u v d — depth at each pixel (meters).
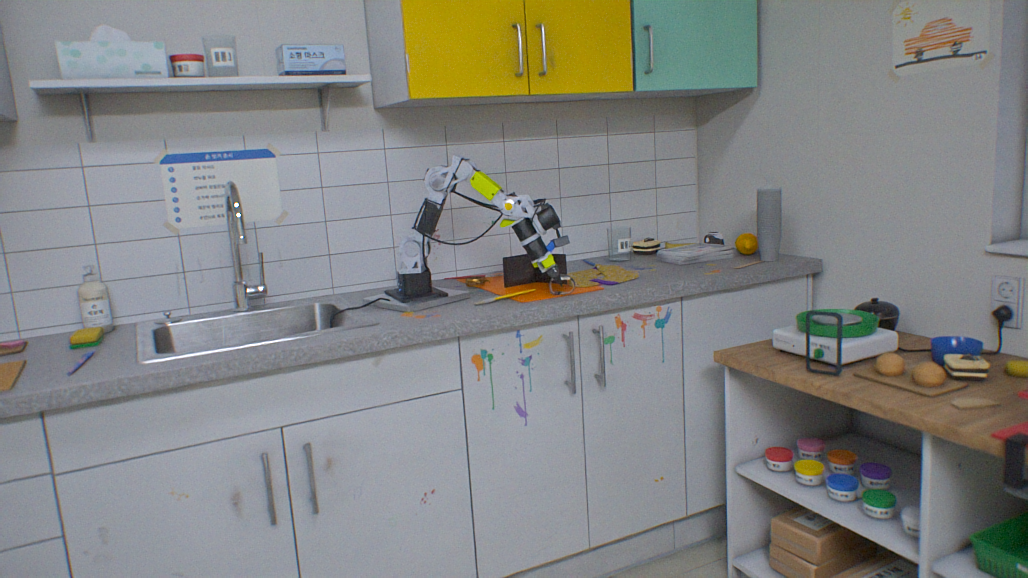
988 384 1.686
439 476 1.911
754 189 2.596
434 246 2.409
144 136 2.016
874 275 2.215
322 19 2.176
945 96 1.953
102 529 1.582
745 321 2.298
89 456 1.552
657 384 2.181
